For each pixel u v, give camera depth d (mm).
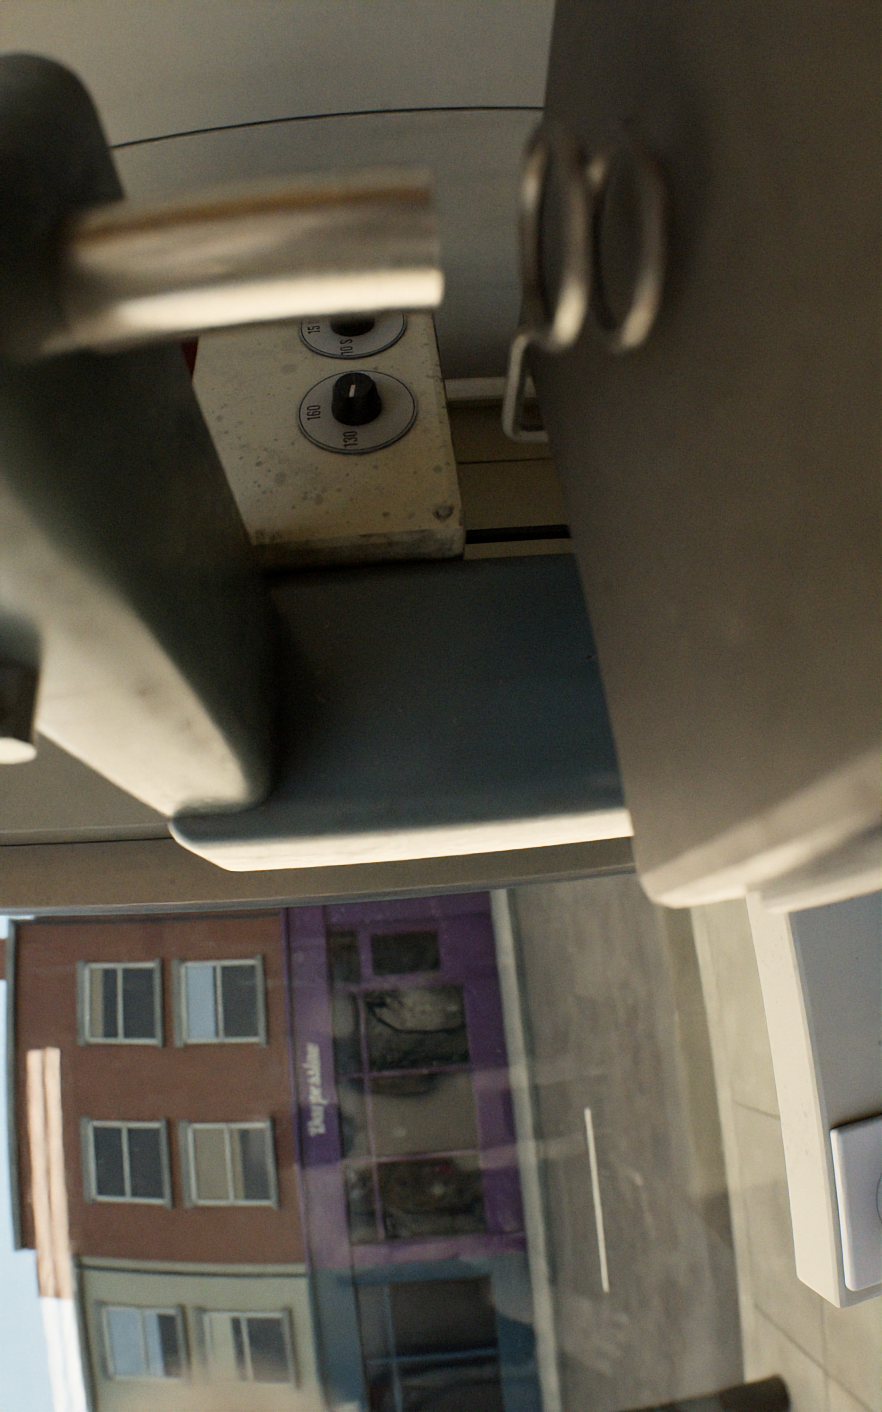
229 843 237
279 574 279
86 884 428
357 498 267
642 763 139
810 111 54
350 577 269
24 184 74
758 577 85
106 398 105
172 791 203
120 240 84
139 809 413
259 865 275
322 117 314
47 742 430
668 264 96
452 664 253
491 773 238
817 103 53
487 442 522
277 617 261
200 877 431
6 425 76
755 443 81
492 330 467
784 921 321
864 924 315
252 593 218
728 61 65
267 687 231
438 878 431
